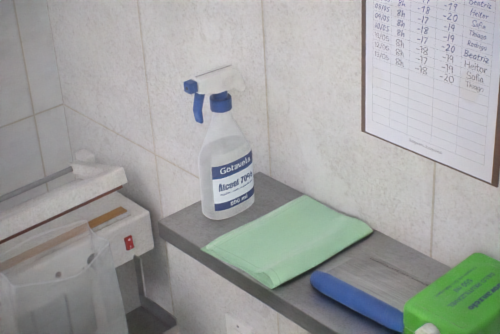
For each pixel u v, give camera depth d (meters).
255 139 1.539
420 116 1.236
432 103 1.212
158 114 1.741
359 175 1.376
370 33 1.251
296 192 1.493
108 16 1.750
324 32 1.323
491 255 1.235
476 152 1.185
